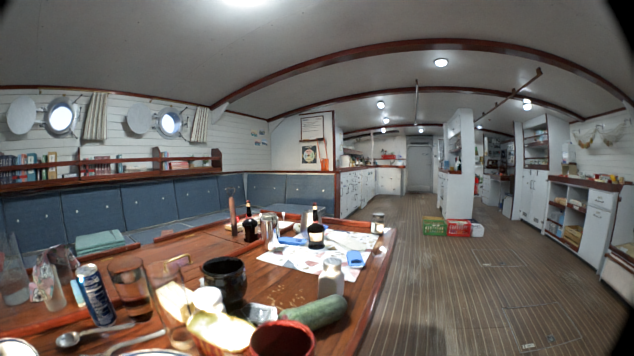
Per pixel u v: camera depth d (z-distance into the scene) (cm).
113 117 136.2
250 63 166.1
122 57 99.0
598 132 72.7
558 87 100.6
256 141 324.7
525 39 75.1
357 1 94.8
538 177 206.5
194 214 216.2
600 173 79.7
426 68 177.9
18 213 50.9
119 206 141.1
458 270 163.6
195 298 28.4
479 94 201.6
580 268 75.8
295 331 24.7
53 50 48.5
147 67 124.6
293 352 25.3
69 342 12.9
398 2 90.4
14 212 47.2
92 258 44.4
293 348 25.2
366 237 82.3
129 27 76.0
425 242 247.4
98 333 19.5
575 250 97.6
